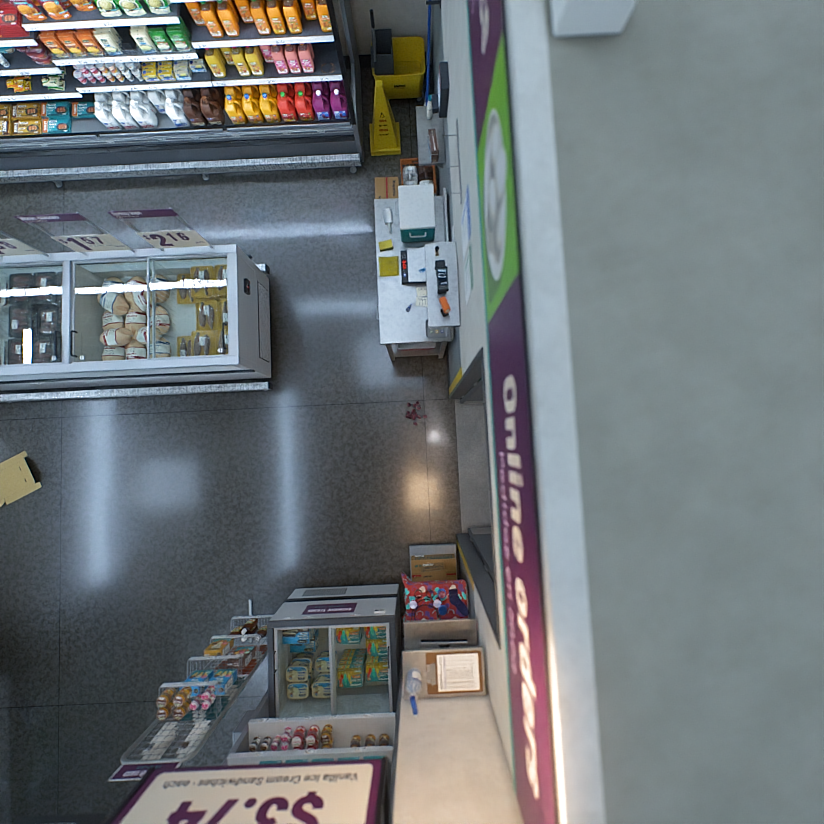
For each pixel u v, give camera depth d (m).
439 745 1.995
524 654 1.372
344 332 4.232
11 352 3.550
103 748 3.965
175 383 4.206
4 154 4.014
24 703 3.999
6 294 3.584
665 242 1.162
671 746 1.069
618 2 1.121
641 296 1.152
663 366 1.138
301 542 4.088
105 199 4.346
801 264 1.155
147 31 3.318
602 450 1.123
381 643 3.196
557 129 1.187
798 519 1.107
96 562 4.087
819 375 1.133
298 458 4.146
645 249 1.161
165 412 4.187
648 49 1.202
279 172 4.355
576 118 1.189
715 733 1.071
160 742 2.428
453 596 3.141
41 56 3.415
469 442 4.146
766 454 1.119
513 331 1.310
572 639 1.089
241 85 4.020
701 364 1.138
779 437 1.122
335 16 2.971
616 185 1.175
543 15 1.212
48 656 4.028
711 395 1.132
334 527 4.096
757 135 1.182
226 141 3.993
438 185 4.258
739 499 1.112
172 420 4.180
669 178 1.175
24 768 3.957
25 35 3.269
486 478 4.120
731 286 1.152
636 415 1.129
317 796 1.686
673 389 1.133
